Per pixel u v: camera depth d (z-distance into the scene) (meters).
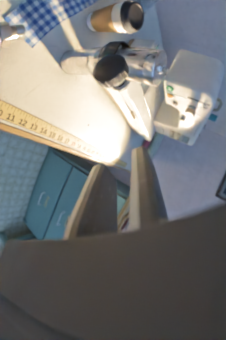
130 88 0.288
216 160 0.948
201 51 0.396
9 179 0.881
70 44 0.190
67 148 0.336
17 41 0.118
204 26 0.276
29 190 1.105
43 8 0.108
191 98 0.263
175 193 1.047
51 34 0.151
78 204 0.062
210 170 0.960
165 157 1.112
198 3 0.202
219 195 0.896
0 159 0.757
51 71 0.197
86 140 0.386
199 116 0.313
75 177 0.917
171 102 0.328
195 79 0.230
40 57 0.165
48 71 0.193
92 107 0.339
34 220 1.045
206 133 0.999
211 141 0.977
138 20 0.159
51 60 0.184
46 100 0.223
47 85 0.207
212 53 0.372
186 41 0.389
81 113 0.318
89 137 0.391
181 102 0.302
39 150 1.031
